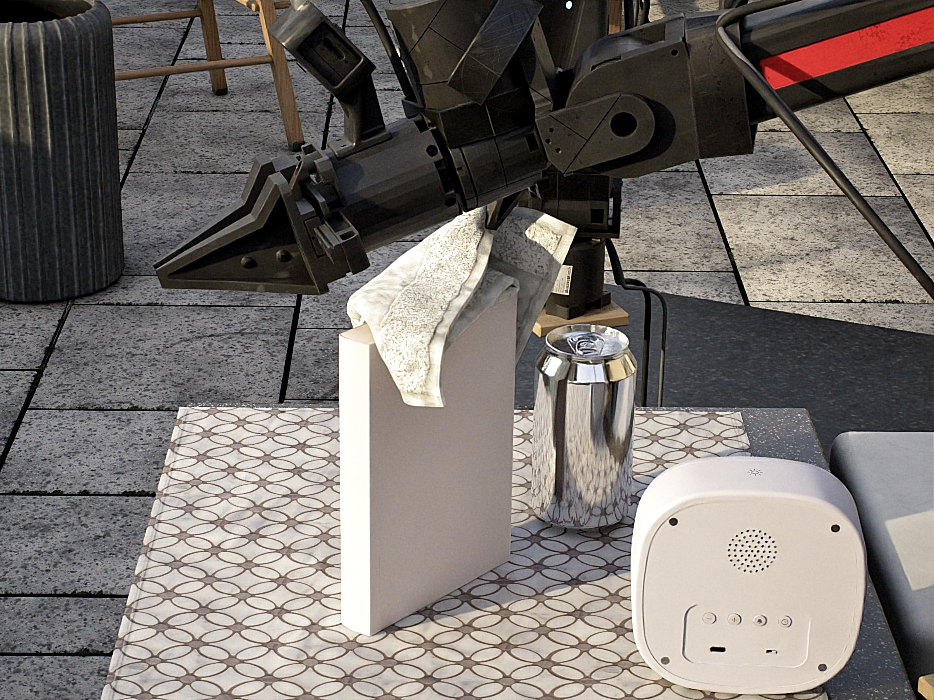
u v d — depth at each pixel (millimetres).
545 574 1343
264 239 1074
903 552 1400
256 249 1076
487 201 1094
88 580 2848
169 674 1229
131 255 3980
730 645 1202
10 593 2811
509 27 1053
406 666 1240
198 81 5060
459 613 1297
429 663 1244
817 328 3626
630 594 1322
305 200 1069
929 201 4333
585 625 1286
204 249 1068
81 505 3048
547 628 1282
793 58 1044
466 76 1057
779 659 1204
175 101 4904
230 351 3569
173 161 4498
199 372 3487
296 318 3797
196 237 1088
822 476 1192
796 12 1039
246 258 1076
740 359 3501
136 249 4010
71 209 3702
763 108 1054
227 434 1525
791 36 1038
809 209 4277
